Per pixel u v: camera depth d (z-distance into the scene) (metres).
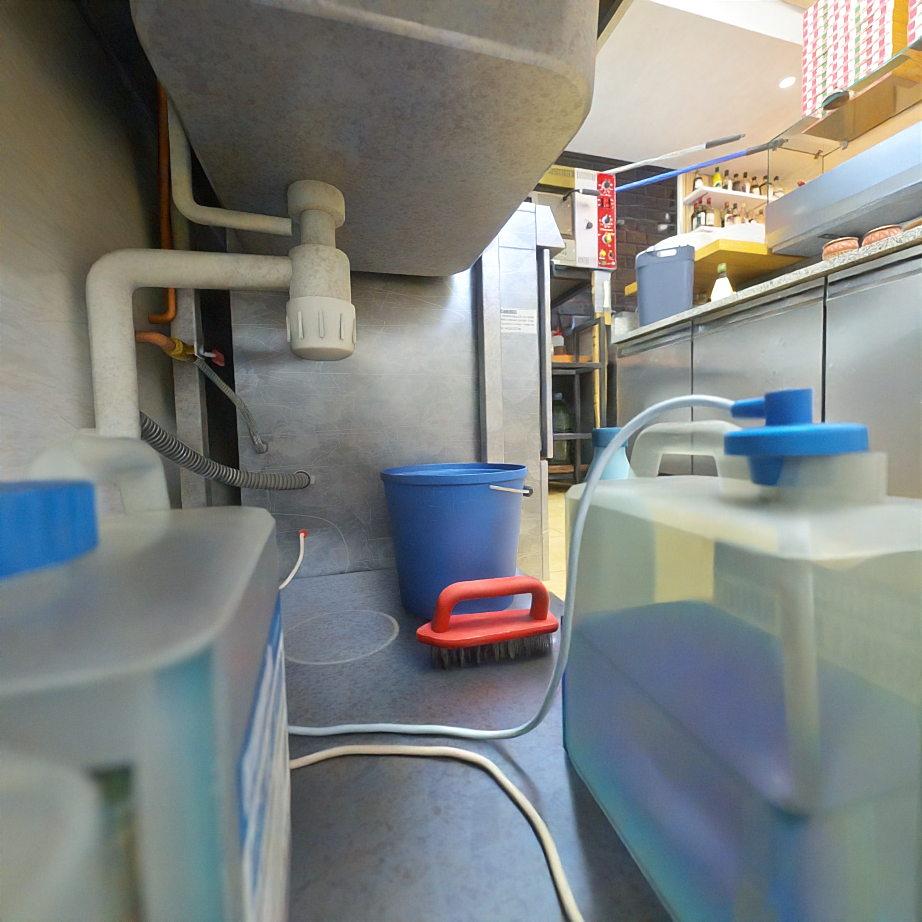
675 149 3.334
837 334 1.279
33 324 0.395
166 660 0.093
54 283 0.428
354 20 0.302
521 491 0.578
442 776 0.314
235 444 1.155
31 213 0.399
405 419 0.818
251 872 0.124
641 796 0.235
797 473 0.189
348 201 0.531
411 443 0.823
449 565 0.558
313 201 0.486
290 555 0.772
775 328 1.457
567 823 0.273
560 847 0.258
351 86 0.357
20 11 0.396
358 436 0.795
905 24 1.647
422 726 0.359
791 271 2.197
